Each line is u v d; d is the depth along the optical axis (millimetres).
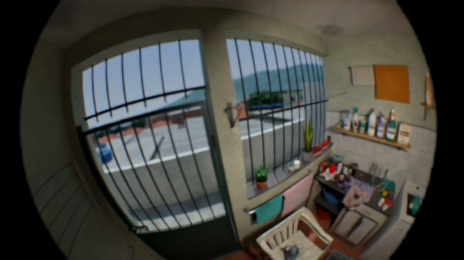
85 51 318
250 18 693
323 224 1115
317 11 530
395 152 463
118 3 247
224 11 618
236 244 1057
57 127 237
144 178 2013
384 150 632
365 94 836
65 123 319
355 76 853
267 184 1040
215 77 687
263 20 732
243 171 867
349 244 536
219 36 647
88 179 434
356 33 604
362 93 874
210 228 877
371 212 436
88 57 345
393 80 382
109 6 224
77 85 381
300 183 1085
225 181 825
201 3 525
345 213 766
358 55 759
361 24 413
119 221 543
